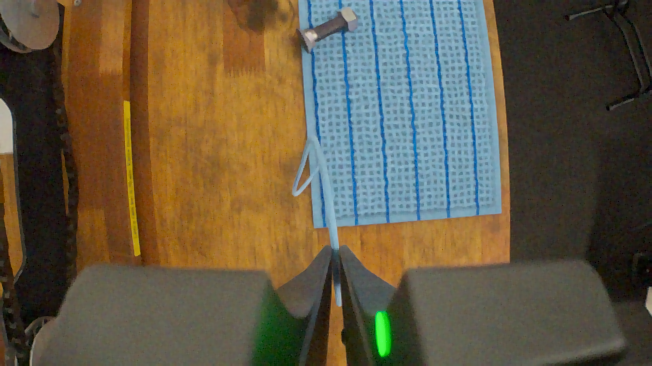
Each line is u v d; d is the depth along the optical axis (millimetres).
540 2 1142
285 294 81
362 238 352
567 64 1153
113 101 331
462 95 341
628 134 1161
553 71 1155
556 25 1145
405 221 348
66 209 337
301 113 347
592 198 1176
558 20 1144
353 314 76
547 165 1173
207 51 345
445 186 346
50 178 315
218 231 354
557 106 1162
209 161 351
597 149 1167
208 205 353
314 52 341
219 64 346
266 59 345
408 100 342
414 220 348
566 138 1167
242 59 345
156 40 345
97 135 333
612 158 1167
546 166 1173
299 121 347
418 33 339
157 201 353
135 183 353
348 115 344
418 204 347
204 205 353
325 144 345
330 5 339
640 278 1161
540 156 1172
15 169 268
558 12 1142
